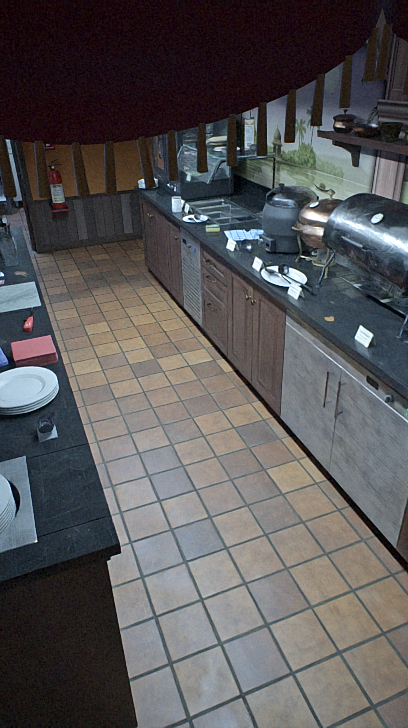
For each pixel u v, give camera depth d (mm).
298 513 2569
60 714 1583
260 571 2288
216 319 3760
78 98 413
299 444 3019
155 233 4821
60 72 410
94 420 3284
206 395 3484
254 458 2927
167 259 4628
